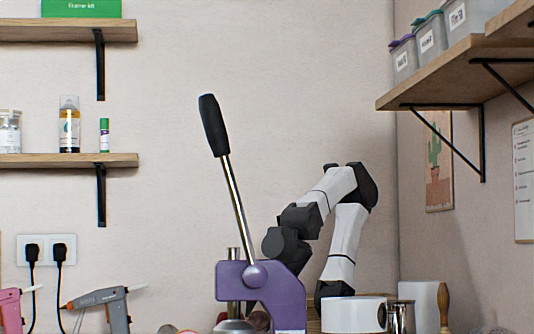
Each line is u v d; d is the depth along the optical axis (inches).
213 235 113.39
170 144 113.35
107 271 111.85
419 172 106.00
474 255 87.58
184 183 113.31
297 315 65.60
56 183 111.69
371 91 116.29
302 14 115.82
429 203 101.47
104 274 111.79
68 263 111.04
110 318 103.97
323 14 116.10
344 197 97.43
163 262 112.60
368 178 96.82
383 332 72.11
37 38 110.35
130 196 112.55
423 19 74.11
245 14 115.06
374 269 115.29
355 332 71.10
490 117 82.89
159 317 112.25
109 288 104.09
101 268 111.79
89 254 111.72
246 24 115.02
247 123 114.46
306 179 114.92
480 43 60.81
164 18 113.98
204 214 113.39
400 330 83.30
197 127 113.79
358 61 116.30
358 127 115.91
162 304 112.36
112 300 104.02
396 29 115.61
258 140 114.51
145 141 113.04
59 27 105.18
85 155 104.43
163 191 113.00
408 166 110.71
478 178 86.23
